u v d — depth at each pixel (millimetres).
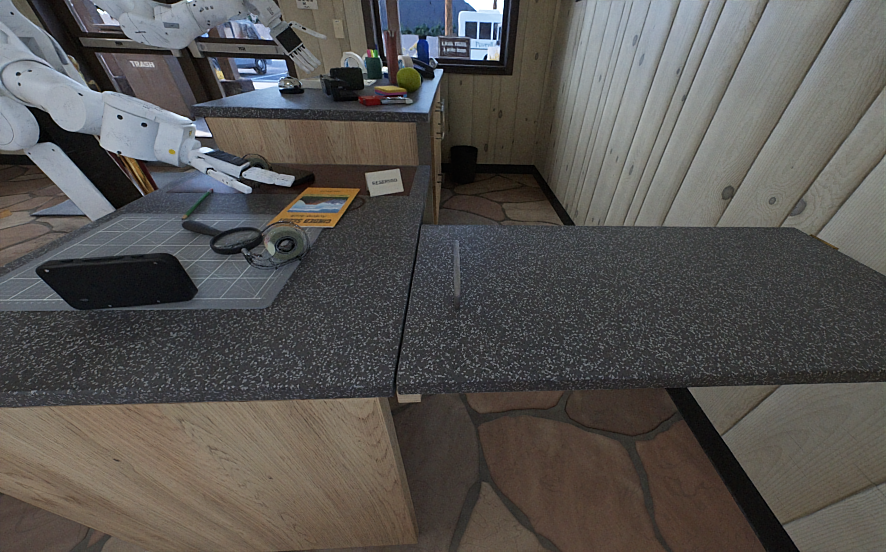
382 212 715
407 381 361
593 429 1067
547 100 2703
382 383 358
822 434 699
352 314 446
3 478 455
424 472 939
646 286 524
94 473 459
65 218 2110
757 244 655
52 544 778
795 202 754
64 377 349
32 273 490
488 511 866
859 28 636
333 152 960
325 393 361
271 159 963
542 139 2859
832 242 681
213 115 890
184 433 401
